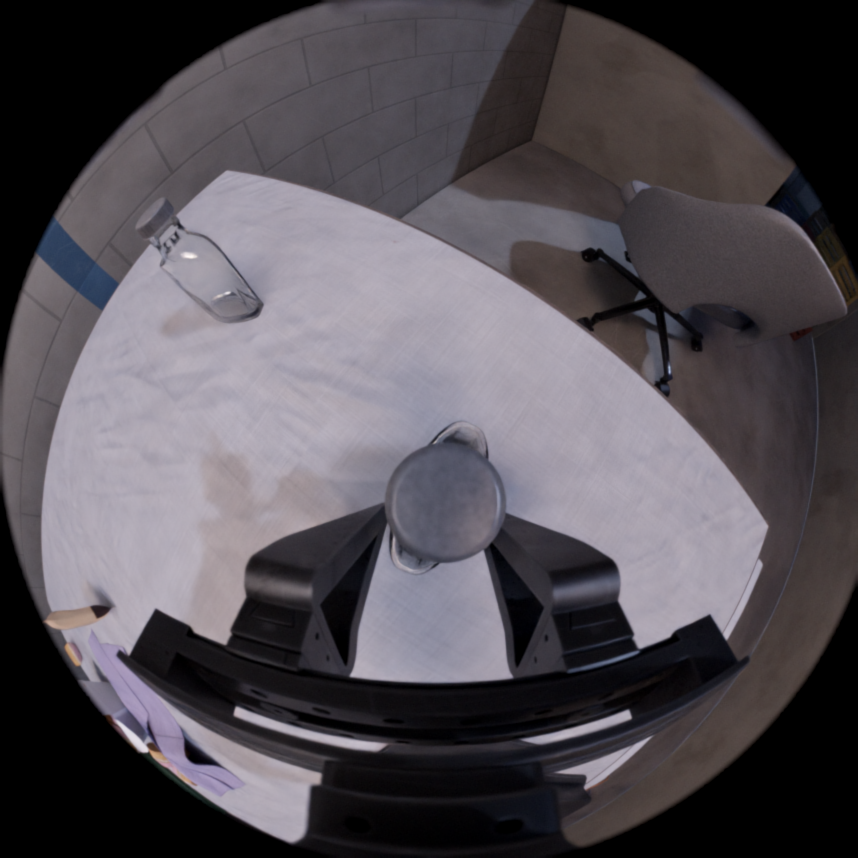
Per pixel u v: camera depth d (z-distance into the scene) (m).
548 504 0.252
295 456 0.253
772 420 1.104
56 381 0.276
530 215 1.235
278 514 0.243
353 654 0.088
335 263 0.290
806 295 0.259
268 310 0.278
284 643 0.052
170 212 0.124
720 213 0.330
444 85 0.636
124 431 0.247
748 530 0.249
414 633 0.228
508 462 0.258
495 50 0.517
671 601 0.234
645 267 0.669
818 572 0.602
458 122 0.888
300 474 0.250
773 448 1.071
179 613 0.213
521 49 0.542
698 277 0.516
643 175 1.145
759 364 1.168
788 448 1.079
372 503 0.248
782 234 0.204
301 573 0.065
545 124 1.227
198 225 0.309
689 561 0.243
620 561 0.243
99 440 0.242
